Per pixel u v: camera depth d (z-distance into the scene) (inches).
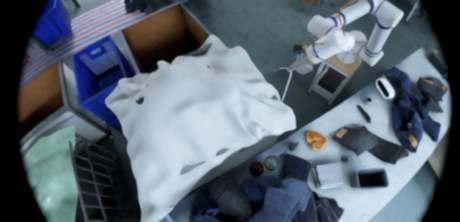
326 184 44.95
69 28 125.33
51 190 46.71
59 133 55.28
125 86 60.07
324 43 33.18
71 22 143.69
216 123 49.23
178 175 47.55
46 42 116.72
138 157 46.97
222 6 134.46
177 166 47.64
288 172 48.46
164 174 46.90
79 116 66.20
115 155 80.30
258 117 50.50
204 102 45.98
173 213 46.53
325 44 33.05
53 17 108.43
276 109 52.67
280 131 54.28
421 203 66.49
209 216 41.75
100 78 86.58
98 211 56.27
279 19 124.03
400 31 115.25
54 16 108.49
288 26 120.26
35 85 72.00
